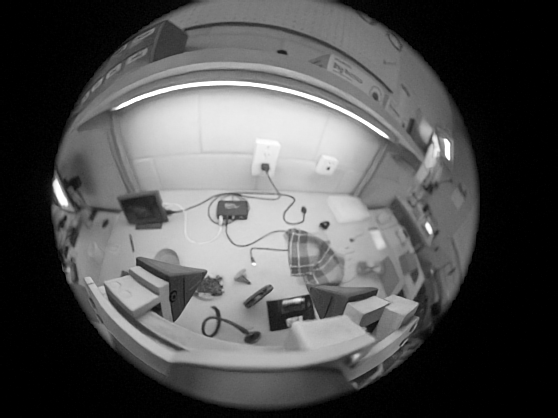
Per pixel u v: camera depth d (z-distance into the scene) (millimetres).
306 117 349
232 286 270
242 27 109
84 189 248
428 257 833
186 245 319
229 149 397
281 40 156
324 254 337
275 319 222
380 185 659
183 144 348
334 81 116
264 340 177
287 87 168
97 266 173
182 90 225
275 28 119
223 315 211
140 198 266
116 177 332
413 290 287
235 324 179
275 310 240
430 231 536
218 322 190
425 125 291
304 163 479
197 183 468
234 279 284
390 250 401
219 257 319
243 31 122
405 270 382
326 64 121
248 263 322
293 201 520
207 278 266
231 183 498
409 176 647
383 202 832
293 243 375
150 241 290
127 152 287
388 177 612
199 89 240
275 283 292
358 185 619
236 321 206
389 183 660
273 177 508
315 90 169
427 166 557
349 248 397
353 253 383
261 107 315
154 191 277
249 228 404
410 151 280
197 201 443
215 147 382
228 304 234
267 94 289
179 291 51
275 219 447
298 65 101
